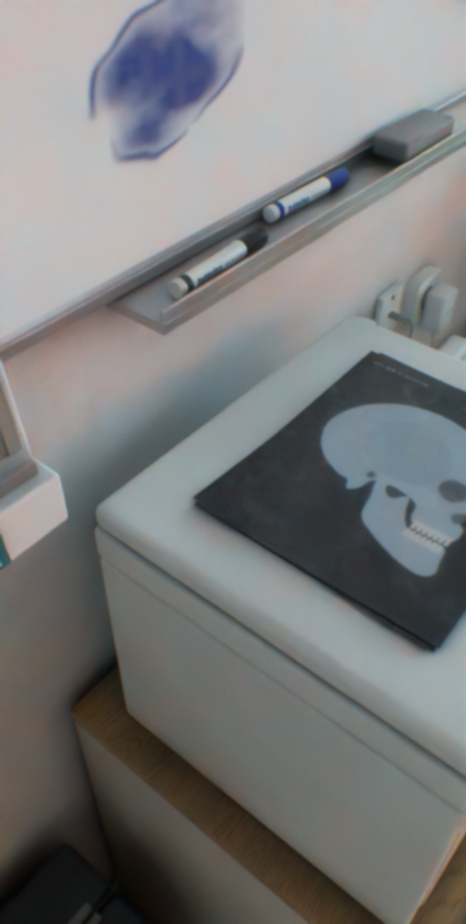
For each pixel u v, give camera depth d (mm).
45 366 676
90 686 1007
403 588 619
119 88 585
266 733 712
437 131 912
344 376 819
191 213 717
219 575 633
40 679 904
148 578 692
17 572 778
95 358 723
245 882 881
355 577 627
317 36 744
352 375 821
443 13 910
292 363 844
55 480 569
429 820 603
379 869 715
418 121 921
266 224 792
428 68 941
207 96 664
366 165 901
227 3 633
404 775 592
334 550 648
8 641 819
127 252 674
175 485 707
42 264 605
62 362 691
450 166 1151
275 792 776
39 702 925
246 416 779
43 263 605
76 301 653
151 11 577
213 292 693
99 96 575
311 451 735
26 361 656
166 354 808
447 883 818
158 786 890
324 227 794
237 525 666
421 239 1189
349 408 782
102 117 586
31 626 840
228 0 632
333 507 683
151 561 673
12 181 549
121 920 988
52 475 569
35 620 841
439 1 890
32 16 504
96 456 793
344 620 603
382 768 606
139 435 836
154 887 1214
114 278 677
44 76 531
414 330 1343
